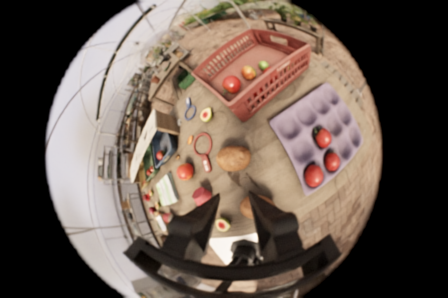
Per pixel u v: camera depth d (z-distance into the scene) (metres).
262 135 0.273
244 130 0.307
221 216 0.324
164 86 2.963
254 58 0.275
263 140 0.270
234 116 0.331
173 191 0.472
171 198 0.492
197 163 0.412
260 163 0.271
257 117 0.284
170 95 2.427
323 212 0.456
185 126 0.483
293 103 0.213
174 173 0.506
